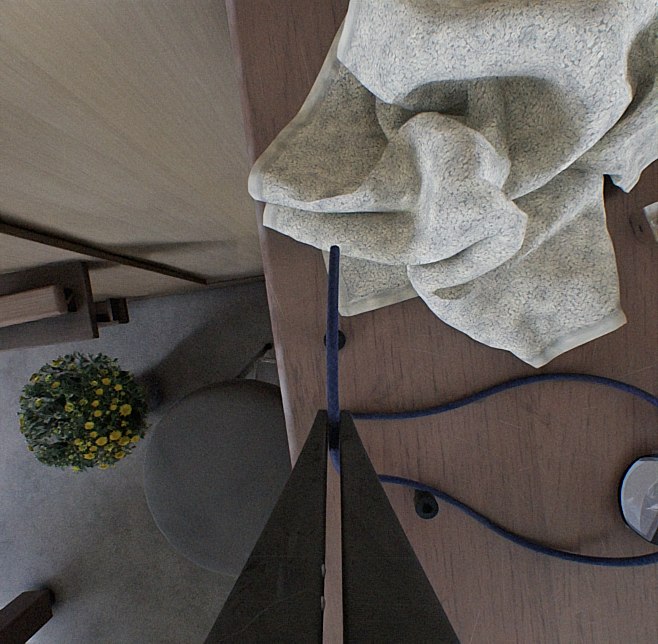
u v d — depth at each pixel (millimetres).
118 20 220
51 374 975
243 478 545
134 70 258
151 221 557
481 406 198
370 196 156
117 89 274
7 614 1311
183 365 1327
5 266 635
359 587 71
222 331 1302
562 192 162
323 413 127
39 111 288
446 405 197
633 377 188
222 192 485
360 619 66
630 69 135
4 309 637
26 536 1449
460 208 134
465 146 133
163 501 563
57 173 382
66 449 963
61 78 258
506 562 202
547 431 195
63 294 637
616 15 115
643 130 145
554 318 174
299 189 165
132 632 1423
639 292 185
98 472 1396
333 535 213
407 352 201
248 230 673
